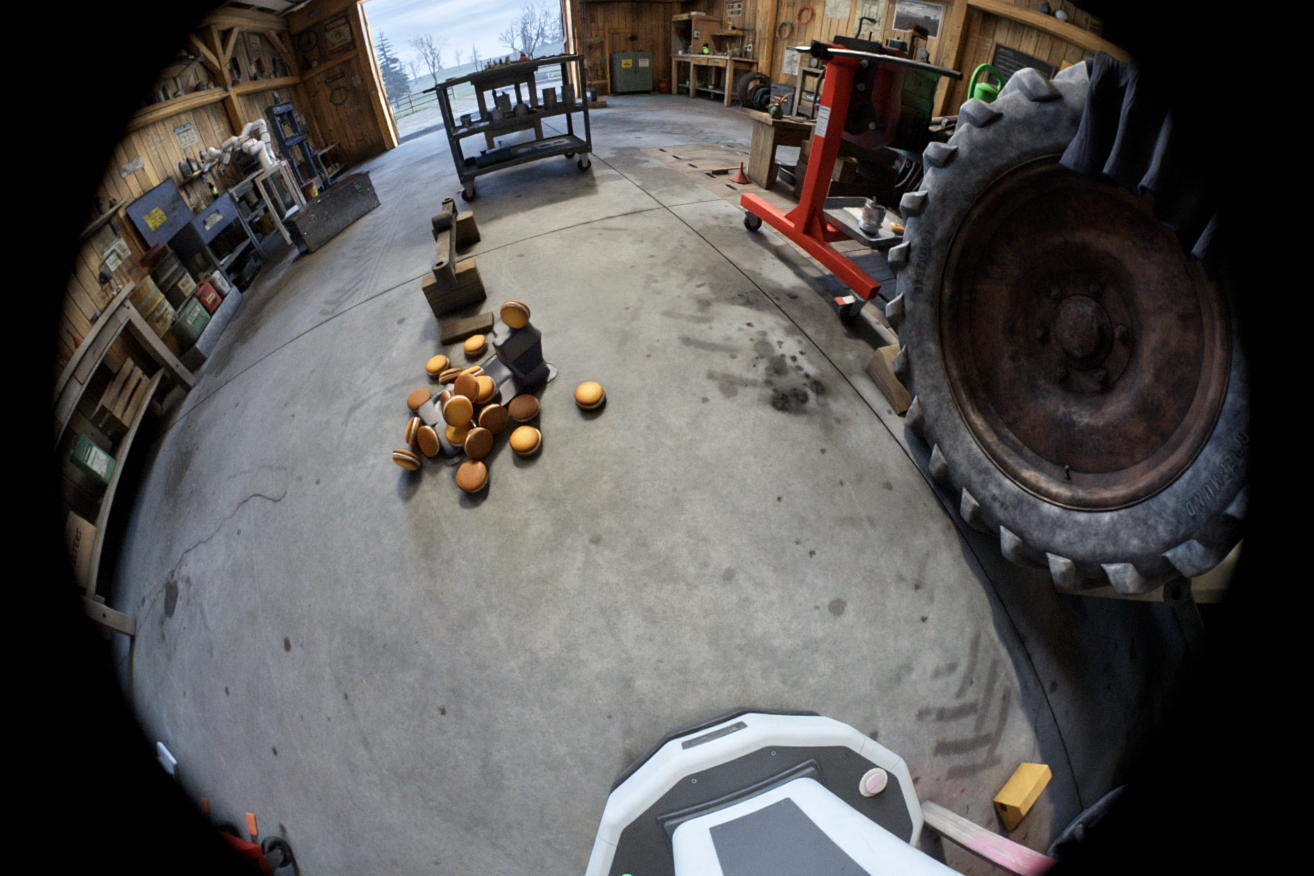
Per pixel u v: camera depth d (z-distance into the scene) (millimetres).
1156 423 227
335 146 3895
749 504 811
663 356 1079
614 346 1106
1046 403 498
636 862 242
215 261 1357
